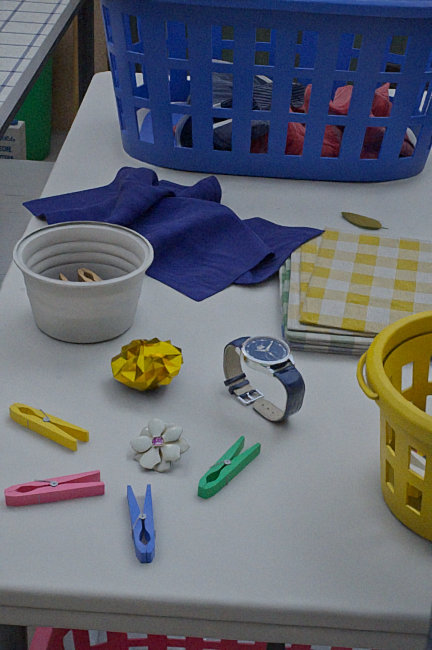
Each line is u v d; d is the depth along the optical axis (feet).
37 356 3.187
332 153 4.393
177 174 4.403
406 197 4.325
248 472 2.772
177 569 2.458
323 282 3.492
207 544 2.534
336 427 2.960
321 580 2.452
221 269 3.662
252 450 2.799
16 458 2.772
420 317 2.723
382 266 3.625
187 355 3.234
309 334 3.262
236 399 3.050
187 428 2.921
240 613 2.390
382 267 3.619
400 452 2.505
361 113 4.205
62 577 2.417
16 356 3.181
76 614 2.426
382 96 4.474
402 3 3.880
